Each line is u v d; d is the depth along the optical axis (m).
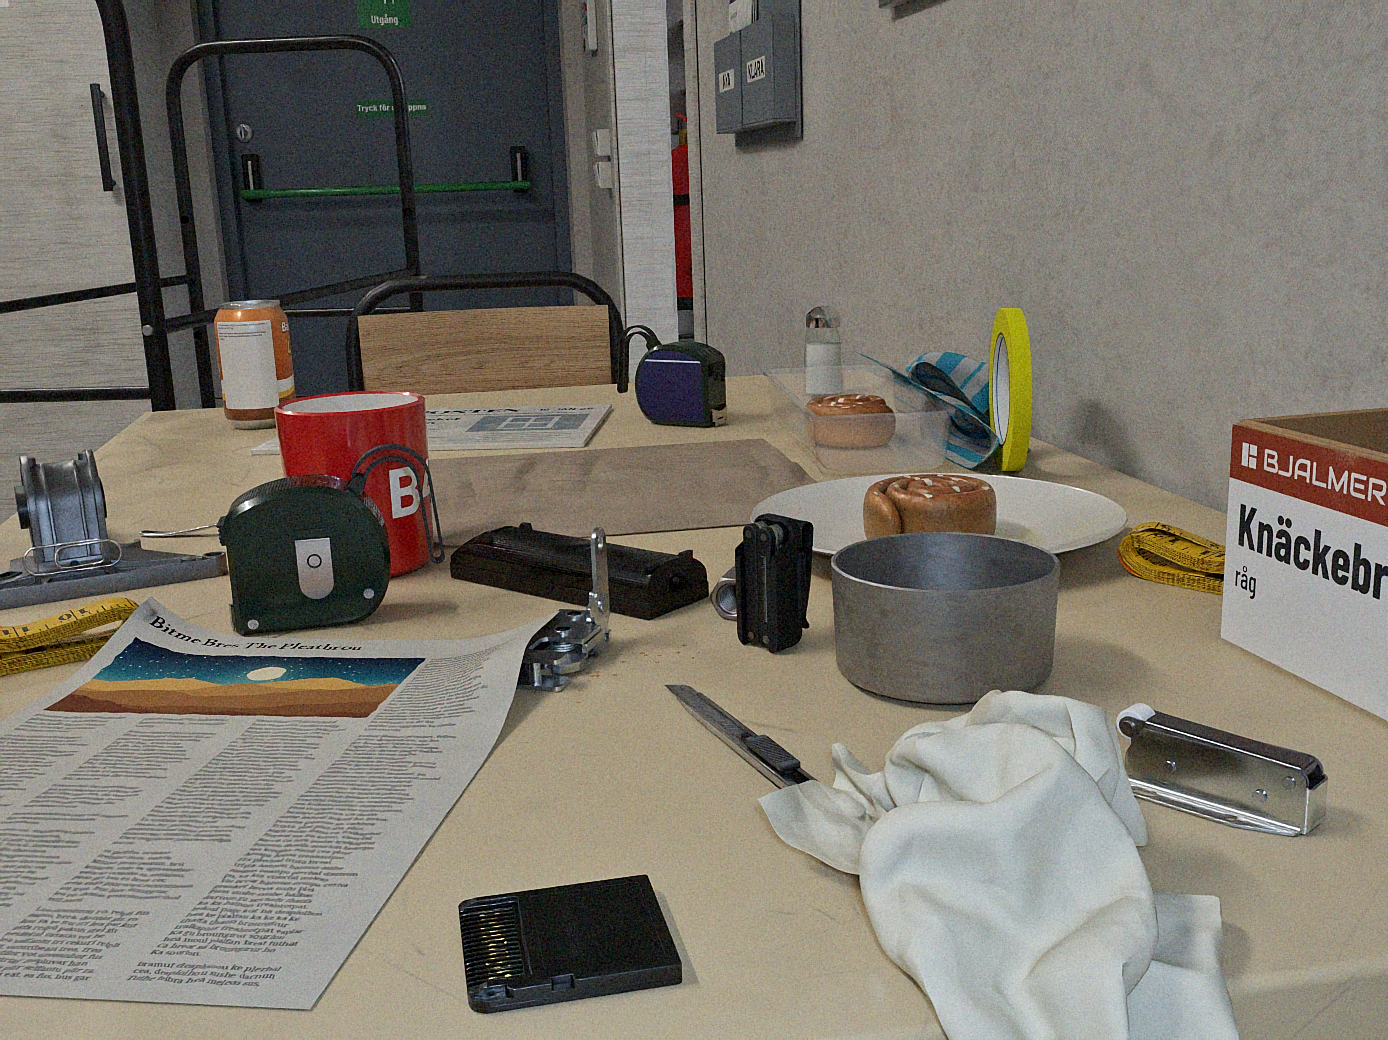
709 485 0.957
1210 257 0.855
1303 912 0.391
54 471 0.774
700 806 0.472
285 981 0.373
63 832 0.466
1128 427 0.974
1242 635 0.601
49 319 3.313
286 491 0.662
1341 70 0.720
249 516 0.659
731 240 2.205
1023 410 0.924
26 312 3.300
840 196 1.608
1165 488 0.930
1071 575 0.727
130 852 0.451
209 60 3.916
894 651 0.547
